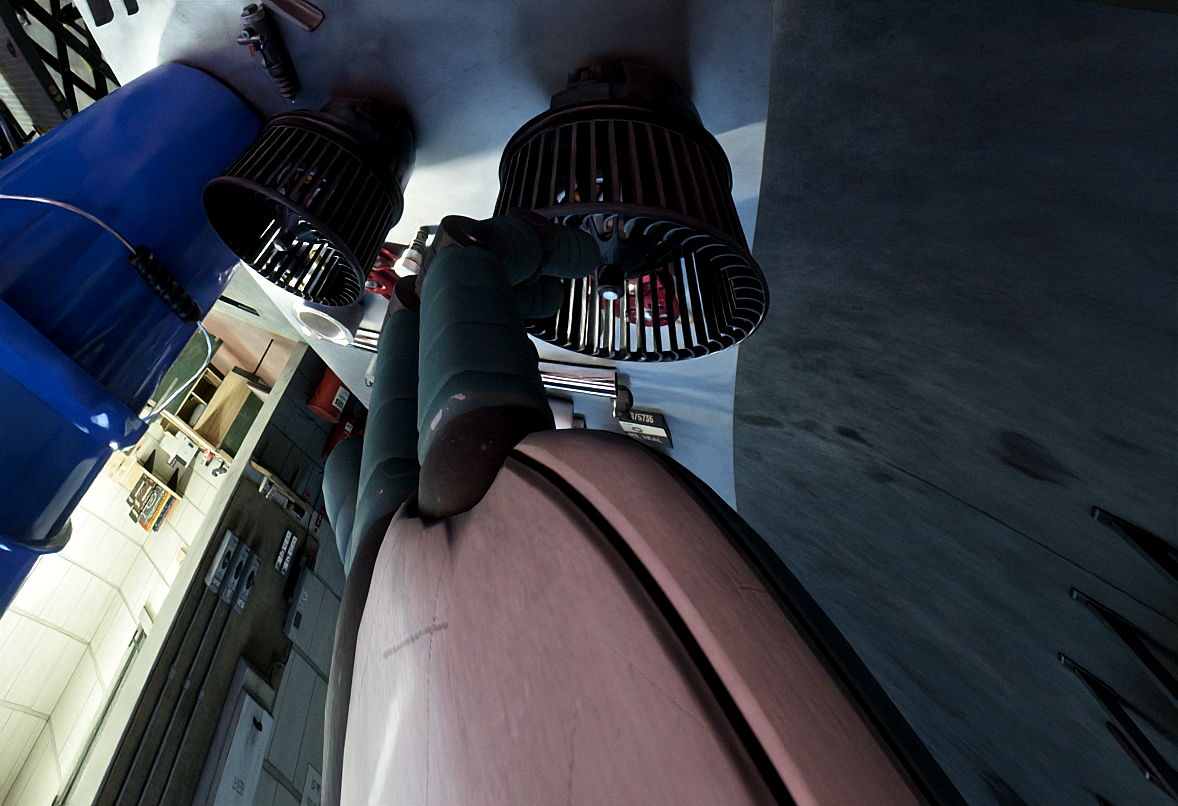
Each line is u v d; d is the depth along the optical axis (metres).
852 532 1.803
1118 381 1.075
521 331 0.053
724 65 0.269
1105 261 0.953
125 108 0.392
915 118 0.942
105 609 4.674
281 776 2.593
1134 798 1.762
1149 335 1.001
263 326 3.574
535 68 0.324
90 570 4.558
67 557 4.403
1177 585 1.216
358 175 0.313
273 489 2.488
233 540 2.291
